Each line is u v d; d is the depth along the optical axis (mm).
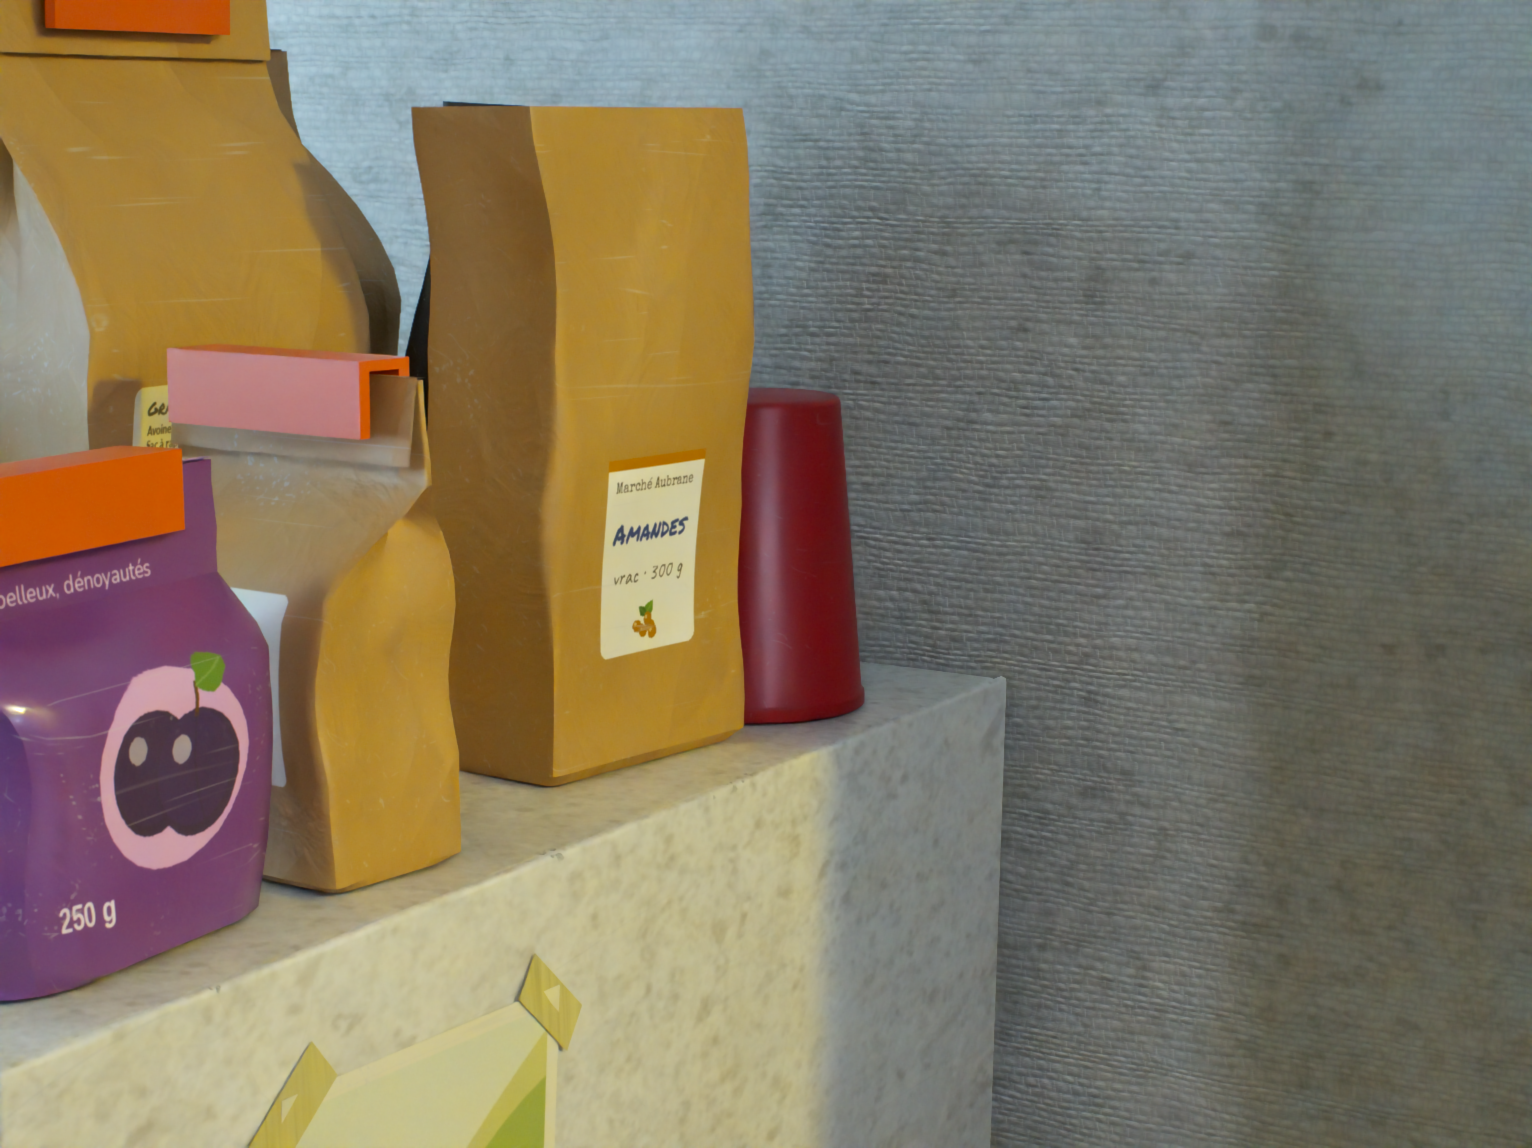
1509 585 996
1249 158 1021
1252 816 1054
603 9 1143
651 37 1134
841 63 1095
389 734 753
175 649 689
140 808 669
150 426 811
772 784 890
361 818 744
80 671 658
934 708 988
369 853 747
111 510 683
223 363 764
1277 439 1030
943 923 1011
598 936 808
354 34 1204
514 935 770
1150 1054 1087
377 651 746
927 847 993
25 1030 632
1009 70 1062
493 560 854
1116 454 1061
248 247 847
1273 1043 1062
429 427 870
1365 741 1029
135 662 675
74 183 803
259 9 889
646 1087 840
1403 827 1027
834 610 964
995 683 1031
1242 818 1056
